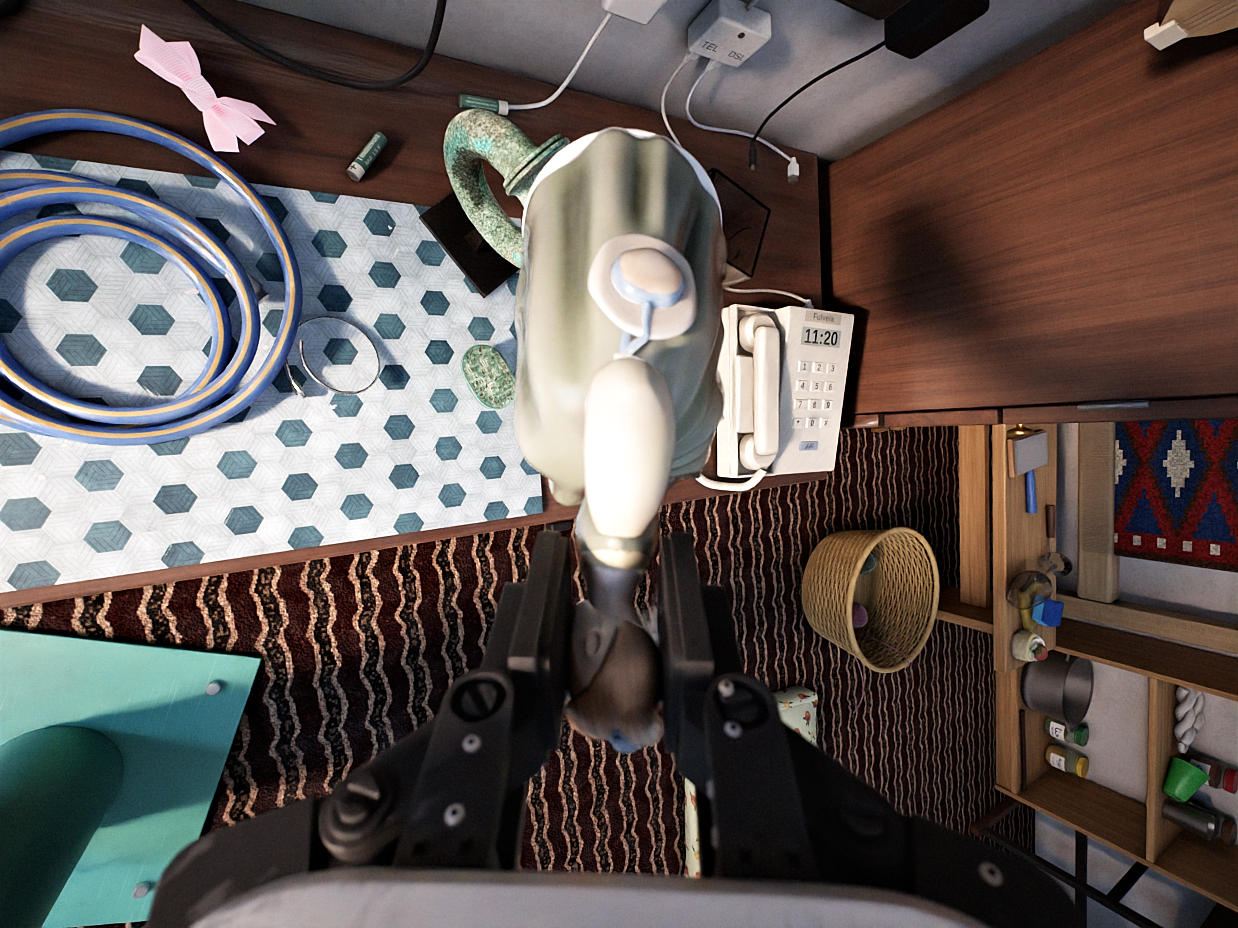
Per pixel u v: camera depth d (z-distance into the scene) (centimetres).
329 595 89.7
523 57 50.4
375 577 93.0
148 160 36.6
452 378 46.8
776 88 57.8
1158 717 158.5
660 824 125.0
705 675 9.4
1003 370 56.4
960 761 187.0
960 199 58.5
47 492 34.7
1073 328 51.0
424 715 98.0
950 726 183.1
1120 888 164.4
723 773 7.8
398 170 44.3
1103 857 197.3
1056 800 189.1
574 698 11.7
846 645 134.8
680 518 124.2
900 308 65.5
